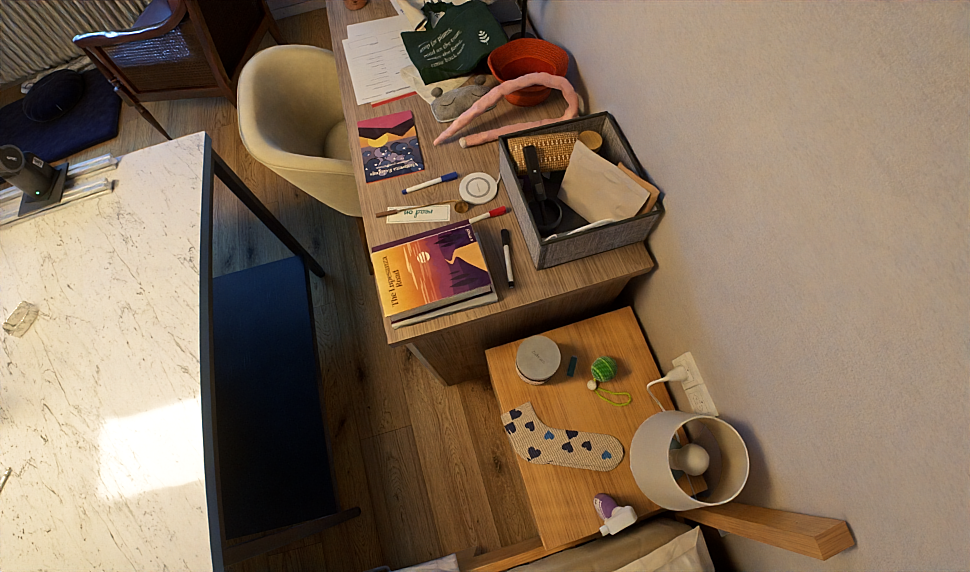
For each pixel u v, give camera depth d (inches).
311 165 43.05
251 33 75.88
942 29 12.04
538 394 41.80
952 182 13.27
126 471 27.58
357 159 42.33
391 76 46.91
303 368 55.47
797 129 19.53
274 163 42.02
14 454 27.68
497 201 40.17
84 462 27.71
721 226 27.64
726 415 33.10
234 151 81.74
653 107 31.47
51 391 29.77
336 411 61.80
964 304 13.83
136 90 70.06
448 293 33.58
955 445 15.09
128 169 38.50
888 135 15.20
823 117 17.91
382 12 51.87
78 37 58.78
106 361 30.84
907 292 16.11
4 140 82.93
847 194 17.84
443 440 60.19
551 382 42.26
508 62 43.74
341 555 54.05
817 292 21.07
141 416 29.19
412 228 39.06
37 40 81.41
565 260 37.06
